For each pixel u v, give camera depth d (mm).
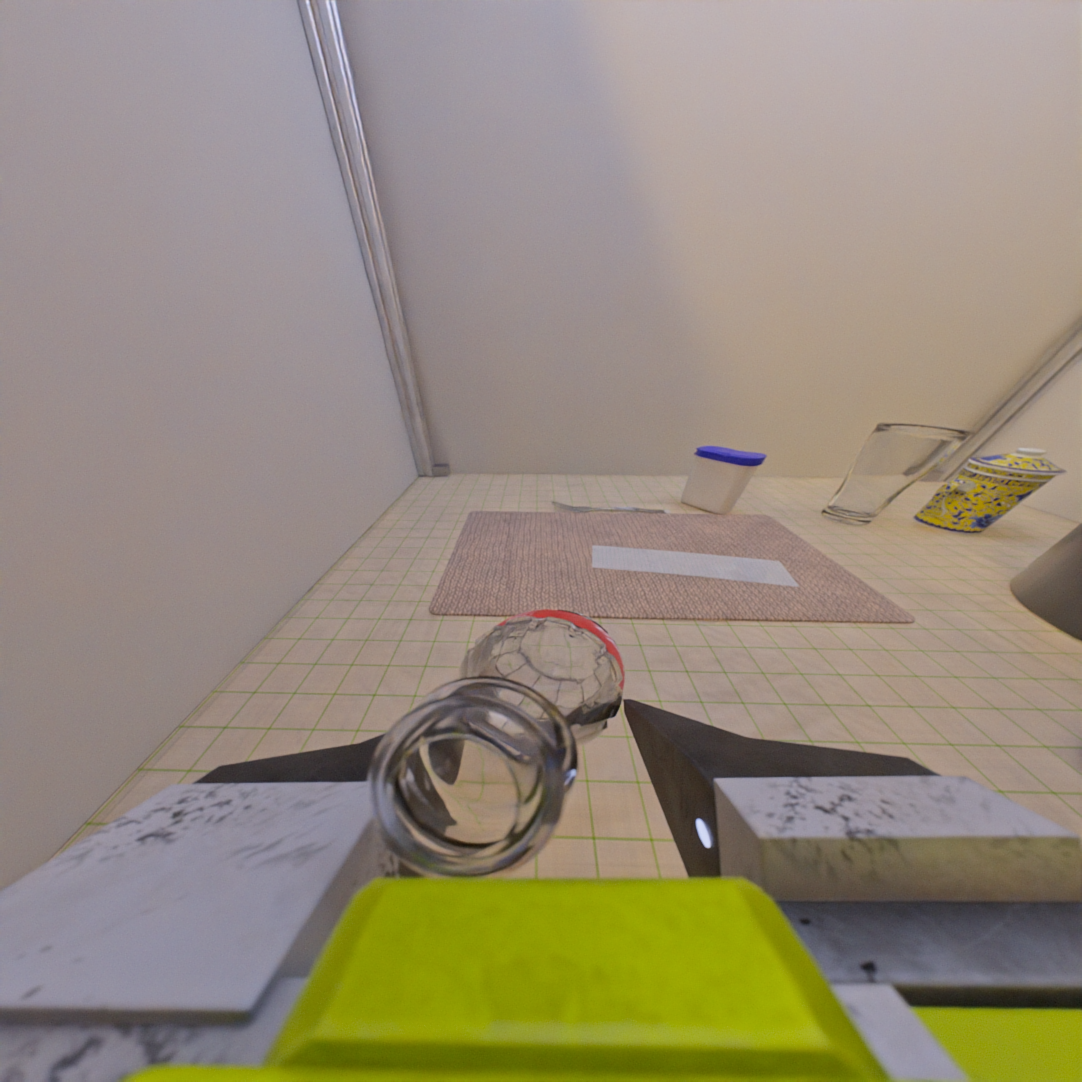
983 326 516
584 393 599
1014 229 440
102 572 188
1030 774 207
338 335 404
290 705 245
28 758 162
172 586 224
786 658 285
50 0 162
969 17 335
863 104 373
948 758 215
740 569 396
